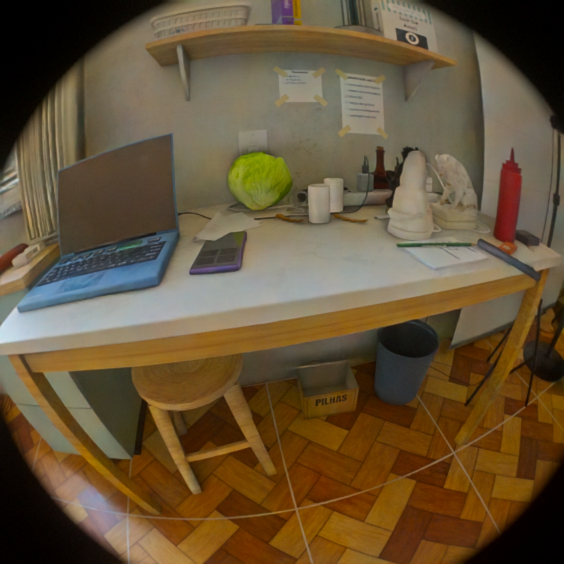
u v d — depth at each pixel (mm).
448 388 1073
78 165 465
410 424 950
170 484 754
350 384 1080
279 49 592
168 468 812
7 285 388
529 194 893
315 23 576
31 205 492
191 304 328
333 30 460
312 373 1106
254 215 658
